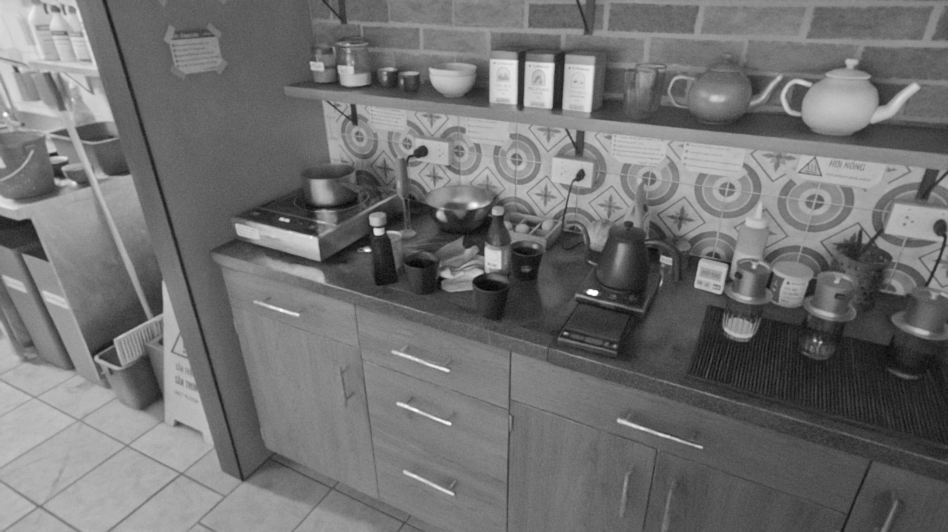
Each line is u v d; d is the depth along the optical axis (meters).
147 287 2.473
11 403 2.412
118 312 2.383
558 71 1.429
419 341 1.425
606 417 1.247
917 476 0.984
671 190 1.547
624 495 1.259
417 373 1.479
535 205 1.762
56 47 2.419
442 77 1.528
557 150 1.652
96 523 1.888
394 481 1.738
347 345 1.567
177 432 2.250
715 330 1.247
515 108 1.450
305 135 1.950
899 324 1.072
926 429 0.980
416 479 1.604
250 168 1.773
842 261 1.304
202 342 1.751
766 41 1.311
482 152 1.770
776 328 1.250
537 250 1.474
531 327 1.278
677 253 1.305
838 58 1.262
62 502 1.965
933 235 1.282
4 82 2.826
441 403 1.485
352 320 1.512
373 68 1.834
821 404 1.034
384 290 1.430
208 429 2.168
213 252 1.633
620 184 1.607
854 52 1.245
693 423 1.149
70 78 2.496
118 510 1.931
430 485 1.584
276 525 1.871
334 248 1.579
